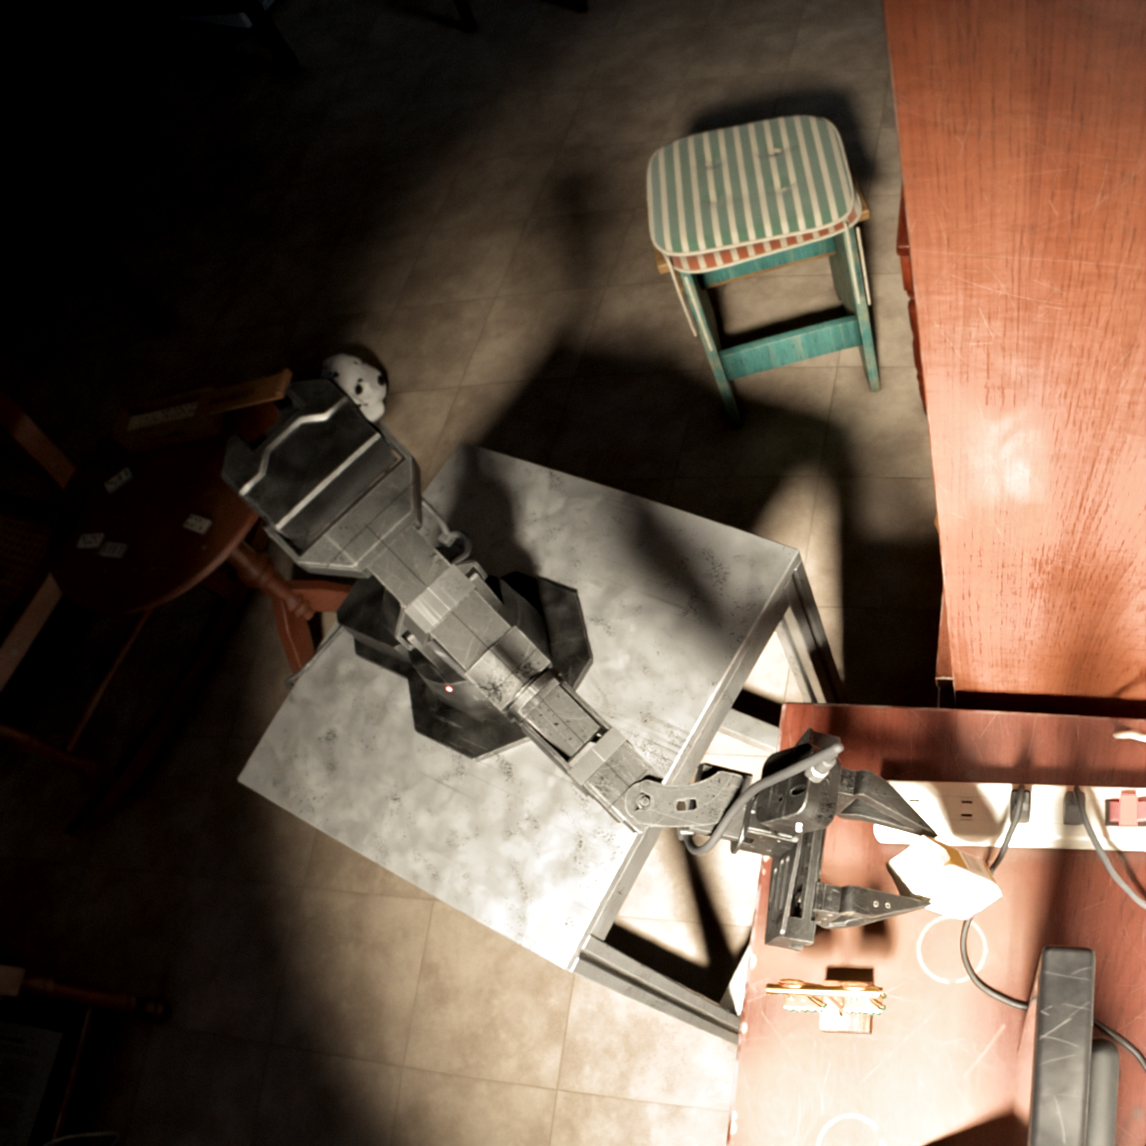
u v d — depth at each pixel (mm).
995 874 913
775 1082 868
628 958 1010
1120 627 871
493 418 2053
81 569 1323
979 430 640
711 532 1021
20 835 1824
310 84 2635
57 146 2644
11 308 2404
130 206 2511
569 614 993
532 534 1042
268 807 1788
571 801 936
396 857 932
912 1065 864
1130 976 874
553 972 1640
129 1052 1648
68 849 1802
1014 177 445
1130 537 740
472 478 1078
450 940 1671
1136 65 378
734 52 2470
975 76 392
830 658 1220
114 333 2324
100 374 2273
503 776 950
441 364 2131
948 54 383
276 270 2334
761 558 1006
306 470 556
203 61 2735
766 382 2012
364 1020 1636
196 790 1817
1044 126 414
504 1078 1587
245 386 1357
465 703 928
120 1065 1641
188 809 1804
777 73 2414
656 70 2472
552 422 2030
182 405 1380
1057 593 828
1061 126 413
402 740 974
